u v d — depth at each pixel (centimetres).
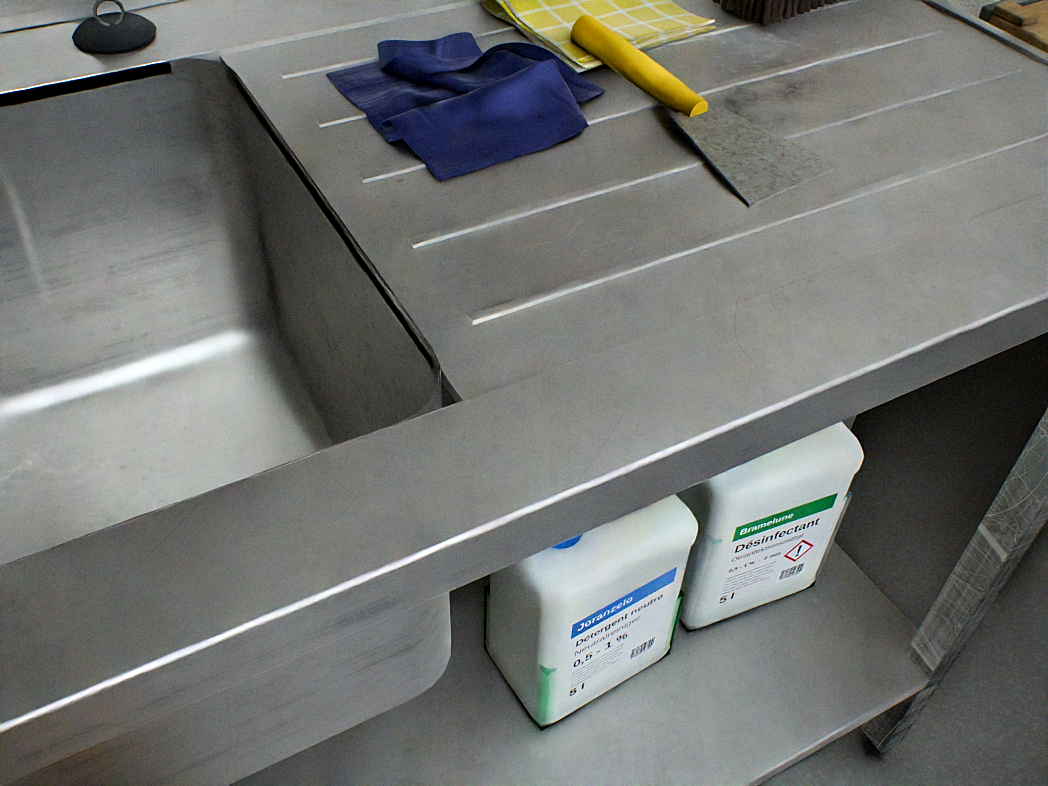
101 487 85.0
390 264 60.5
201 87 80.0
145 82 78.1
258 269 92.4
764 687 114.7
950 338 56.8
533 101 72.7
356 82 76.5
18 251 81.9
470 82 75.3
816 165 69.5
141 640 41.2
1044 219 65.3
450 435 49.9
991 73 80.3
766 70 79.6
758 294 59.4
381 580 44.4
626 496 50.2
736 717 112.0
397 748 108.3
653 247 62.5
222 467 87.0
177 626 41.7
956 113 76.0
